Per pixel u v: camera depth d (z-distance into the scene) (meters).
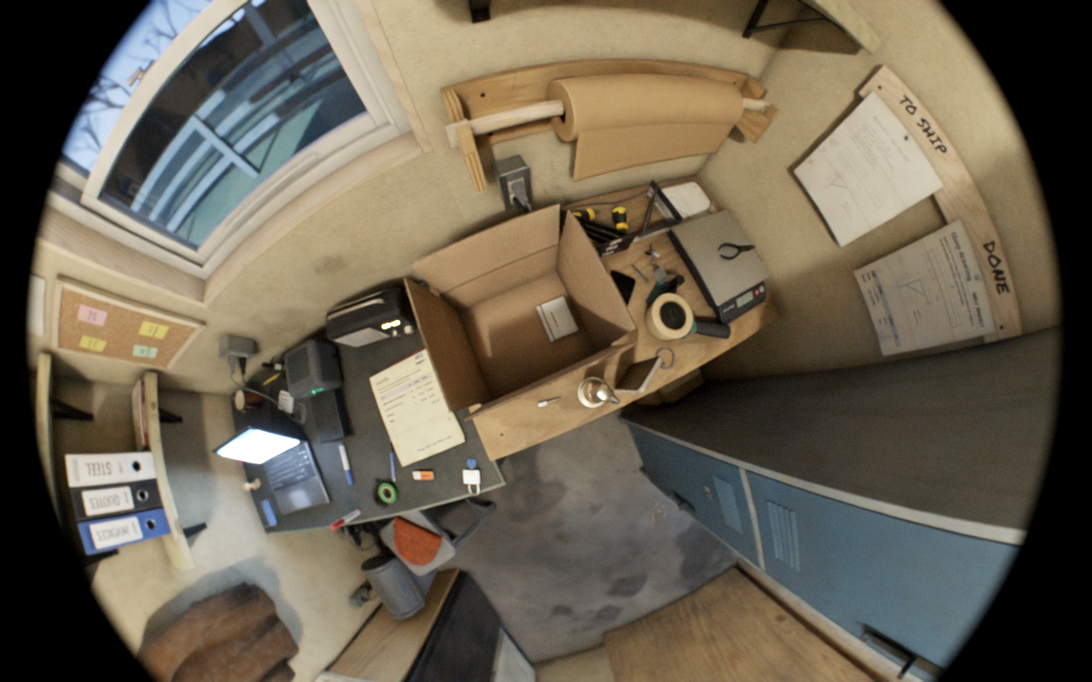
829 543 0.192
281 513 0.578
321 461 0.631
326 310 0.635
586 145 0.340
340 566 0.826
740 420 0.586
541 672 0.929
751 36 0.220
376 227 0.473
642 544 1.244
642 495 1.307
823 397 0.408
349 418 0.659
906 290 0.221
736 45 0.249
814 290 0.485
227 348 0.419
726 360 0.978
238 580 0.315
